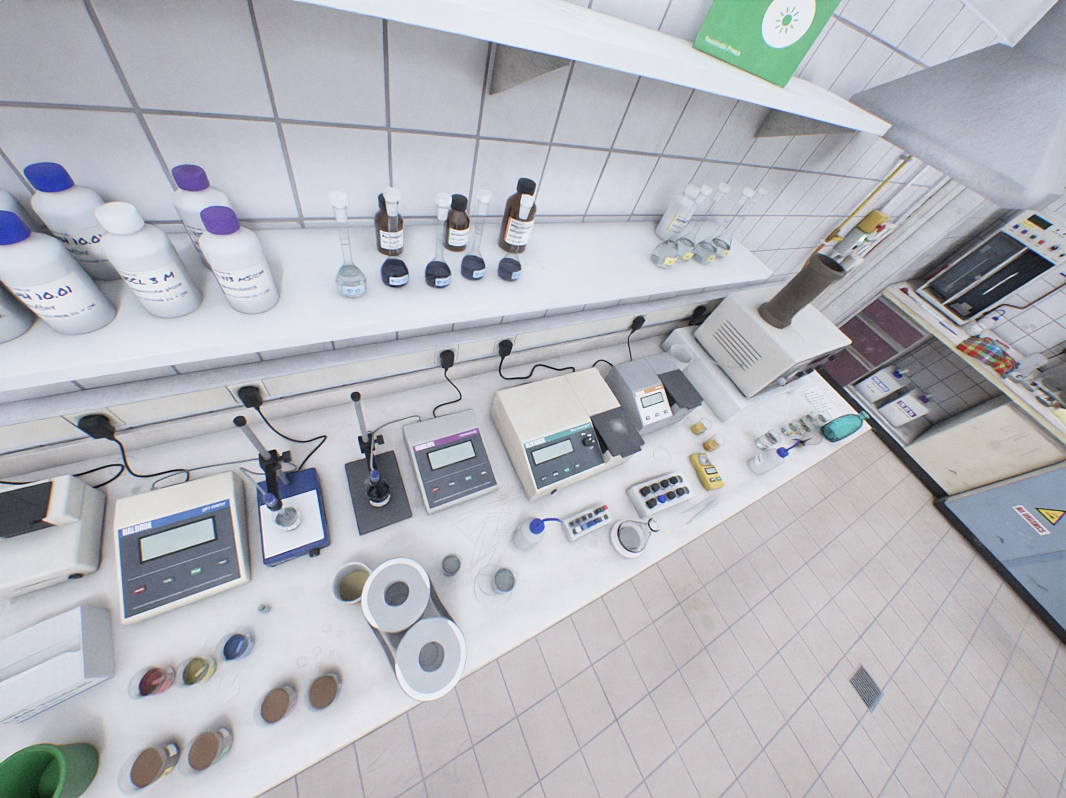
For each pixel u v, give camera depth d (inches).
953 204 86.34
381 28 18.03
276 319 19.38
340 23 17.24
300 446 36.53
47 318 15.04
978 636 84.34
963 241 105.46
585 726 56.46
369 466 31.49
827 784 59.62
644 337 60.82
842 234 63.43
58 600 25.31
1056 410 86.35
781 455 46.77
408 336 37.15
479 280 25.66
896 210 65.05
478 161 25.77
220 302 19.08
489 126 24.17
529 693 57.15
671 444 49.32
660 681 62.74
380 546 33.20
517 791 50.13
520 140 25.89
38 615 24.56
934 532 100.83
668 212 35.21
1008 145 26.24
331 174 22.38
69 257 14.59
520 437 37.79
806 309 54.20
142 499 27.91
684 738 58.71
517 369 50.07
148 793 21.43
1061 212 92.94
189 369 28.96
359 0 11.21
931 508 106.33
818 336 50.33
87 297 15.49
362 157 22.38
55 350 15.38
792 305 46.21
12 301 14.82
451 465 37.18
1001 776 66.89
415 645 22.73
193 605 27.32
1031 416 89.36
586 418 41.48
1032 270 93.40
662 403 46.61
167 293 16.78
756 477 49.77
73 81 14.89
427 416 42.29
